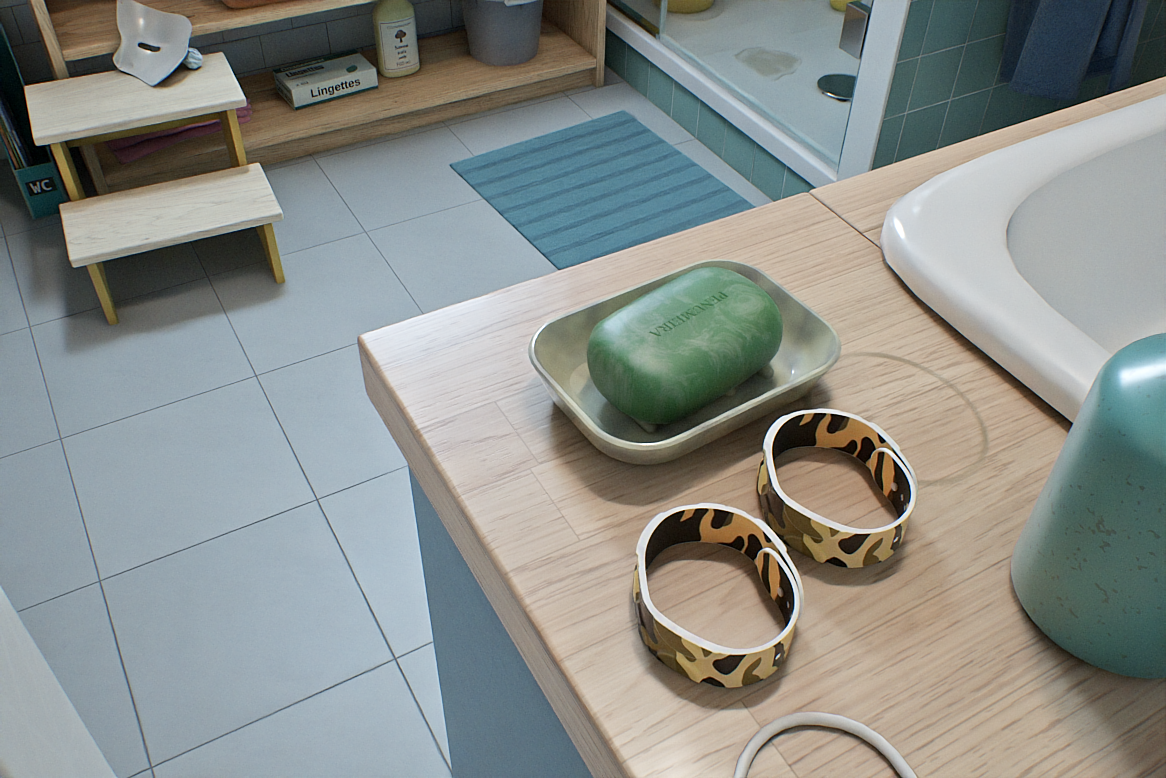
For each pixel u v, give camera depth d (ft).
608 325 1.403
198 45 7.256
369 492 4.979
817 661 1.179
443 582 1.671
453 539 1.439
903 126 5.821
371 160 7.159
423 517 1.641
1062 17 5.149
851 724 1.109
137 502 4.906
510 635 1.328
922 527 1.324
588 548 1.289
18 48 6.707
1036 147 1.891
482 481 1.366
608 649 1.185
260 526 4.816
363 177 7.000
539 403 1.475
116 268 6.218
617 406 1.394
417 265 6.297
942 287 1.600
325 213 6.681
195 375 5.551
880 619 1.221
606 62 8.230
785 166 6.639
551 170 7.086
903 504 1.308
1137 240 2.130
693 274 1.490
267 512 4.877
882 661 1.180
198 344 5.733
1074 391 1.435
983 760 1.095
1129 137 1.936
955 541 1.308
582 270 1.704
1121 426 1.016
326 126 7.068
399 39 7.369
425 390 1.490
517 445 1.414
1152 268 2.201
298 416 5.342
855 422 1.371
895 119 5.750
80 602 4.494
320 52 7.725
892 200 1.874
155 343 5.732
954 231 1.691
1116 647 1.134
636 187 6.951
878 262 1.736
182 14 6.352
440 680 2.020
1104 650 1.144
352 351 5.715
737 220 1.818
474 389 1.493
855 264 1.731
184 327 5.836
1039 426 1.460
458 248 6.432
